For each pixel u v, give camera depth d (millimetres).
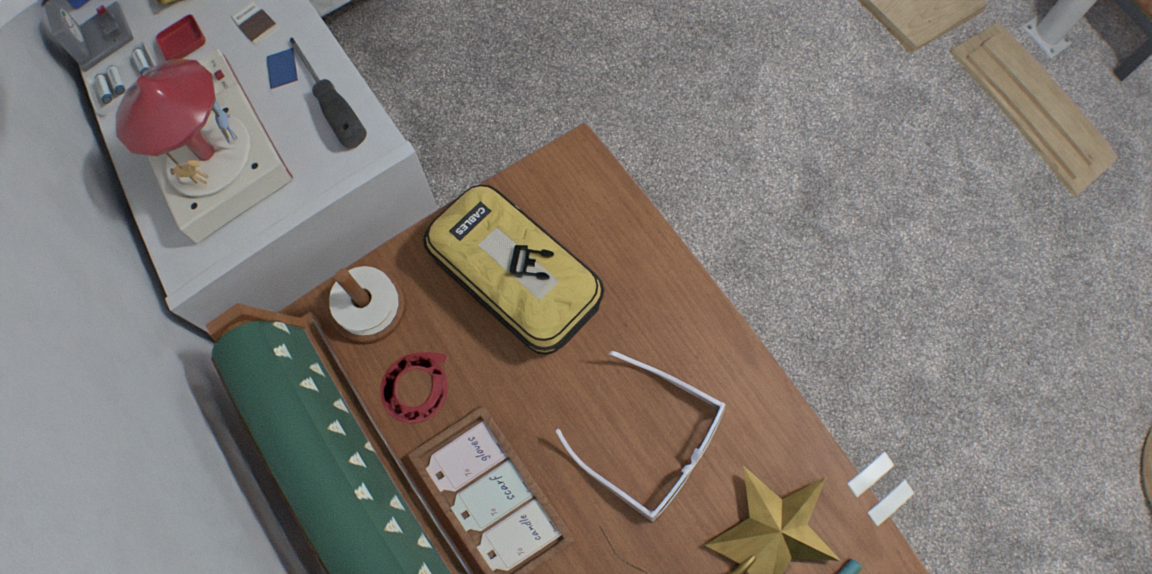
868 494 701
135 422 516
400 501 642
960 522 1408
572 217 793
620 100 1716
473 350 749
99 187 727
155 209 737
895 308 1554
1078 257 1594
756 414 727
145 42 796
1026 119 1680
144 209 738
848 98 1723
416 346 751
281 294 828
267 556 609
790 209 1627
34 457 356
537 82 1733
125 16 828
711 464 713
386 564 561
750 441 719
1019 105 1689
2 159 506
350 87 780
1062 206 1637
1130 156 1690
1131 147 1700
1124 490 1414
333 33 1792
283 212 733
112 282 627
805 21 1798
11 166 518
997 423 1471
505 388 737
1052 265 1587
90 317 538
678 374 741
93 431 443
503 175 810
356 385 738
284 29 809
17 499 318
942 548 1392
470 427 719
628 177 808
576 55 1757
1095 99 1747
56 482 364
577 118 1700
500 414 729
